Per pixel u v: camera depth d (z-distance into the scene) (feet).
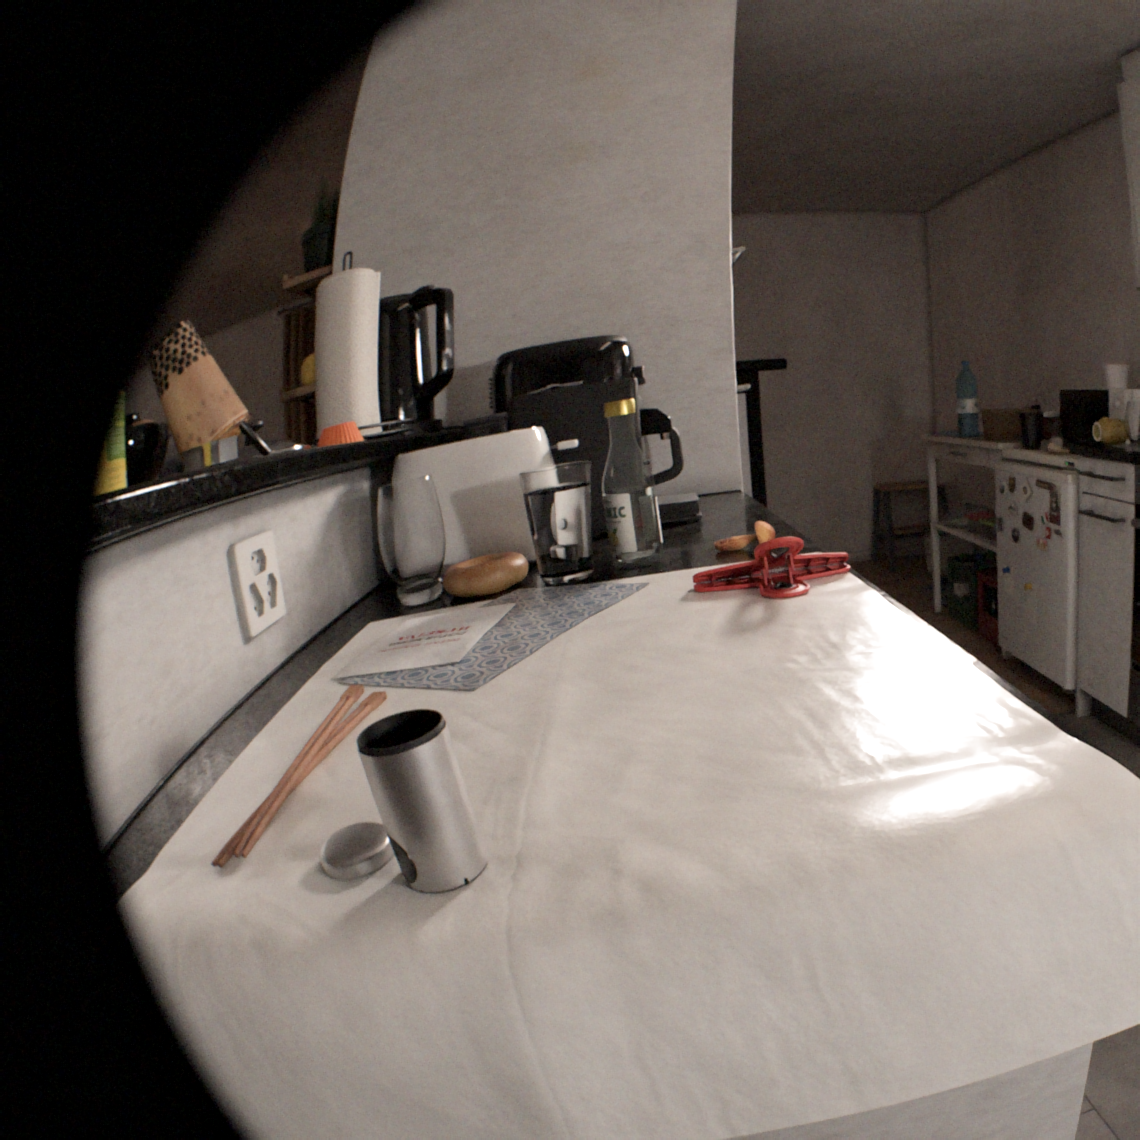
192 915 0.609
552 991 0.706
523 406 3.058
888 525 15.060
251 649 1.554
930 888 0.862
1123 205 8.473
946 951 0.841
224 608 1.399
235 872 0.749
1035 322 11.266
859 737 1.235
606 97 3.460
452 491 2.583
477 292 3.651
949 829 0.930
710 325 4.259
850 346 14.746
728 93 3.727
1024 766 1.089
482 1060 0.657
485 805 1.008
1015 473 8.595
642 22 3.297
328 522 2.216
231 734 1.250
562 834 0.954
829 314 14.384
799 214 13.456
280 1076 0.552
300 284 3.155
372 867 0.819
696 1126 0.735
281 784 0.970
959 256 13.243
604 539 3.280
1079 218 9.451
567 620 1.953
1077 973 0.888
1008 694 1.383
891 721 1.292
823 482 15.466
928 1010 0.827
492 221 3.518
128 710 0.882
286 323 9.581
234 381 9.883
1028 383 11.884
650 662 1.625
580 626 1.920
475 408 3.892
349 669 1.643
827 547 15.921
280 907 0.686
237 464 1.244
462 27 2.793
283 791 0.950
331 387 2.459
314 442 2.448
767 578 2.283
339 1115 0.576
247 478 1.302
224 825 0.872
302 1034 0.580
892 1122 1.074
